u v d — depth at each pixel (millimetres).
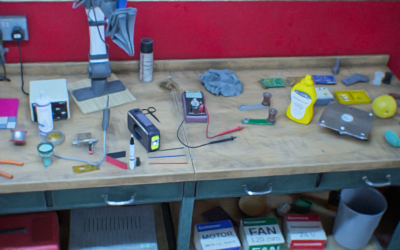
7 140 1801
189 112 1953
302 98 1948
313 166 1826
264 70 2303
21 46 2072
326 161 1840
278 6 2161
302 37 2272
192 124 1952
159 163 1762
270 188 1885
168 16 2103
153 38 2151
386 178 1993
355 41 2332
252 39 2234
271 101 2113
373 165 1876
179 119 1971
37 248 2069
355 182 1982
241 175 1792
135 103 2032
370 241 2465
